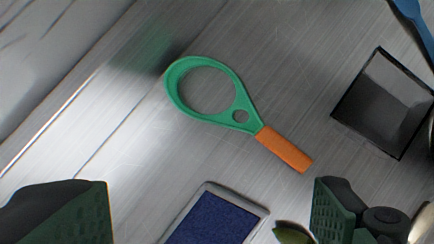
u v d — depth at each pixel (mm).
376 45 301
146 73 216
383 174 312
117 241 230
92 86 180
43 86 167
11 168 166
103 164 225
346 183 99
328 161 289
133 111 229
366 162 304
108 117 210
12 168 167
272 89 266
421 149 328
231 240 248
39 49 152
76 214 57
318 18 278
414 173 326
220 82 250
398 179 319
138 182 233
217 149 253
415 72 319
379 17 300
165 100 237
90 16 165
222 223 245
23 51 146
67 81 172
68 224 55
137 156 232
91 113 193
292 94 273
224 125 243
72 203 57
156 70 224
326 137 287
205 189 241
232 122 246
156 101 235
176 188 243
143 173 234
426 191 333
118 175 228
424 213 321
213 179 253
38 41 150
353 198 88
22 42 143
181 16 210
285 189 276
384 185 313
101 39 176
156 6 185
